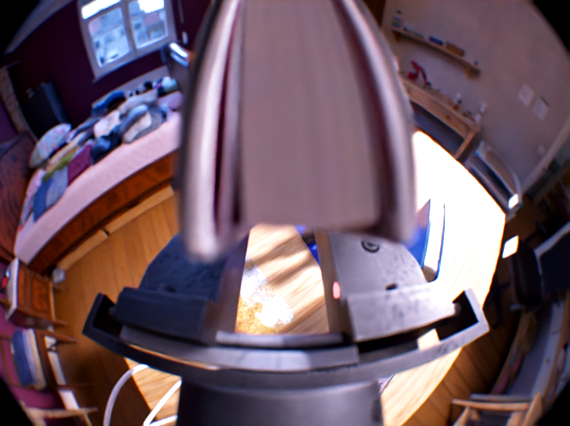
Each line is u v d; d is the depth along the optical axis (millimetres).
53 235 705
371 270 61
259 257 419
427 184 568
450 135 1682
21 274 388
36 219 545
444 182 583
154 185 1172
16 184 504
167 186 1335
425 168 615
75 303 844
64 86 1000
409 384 254
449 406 547
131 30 1211
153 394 225
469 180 612
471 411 356
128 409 517
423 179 580
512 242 280
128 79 1789
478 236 456
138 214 1309
